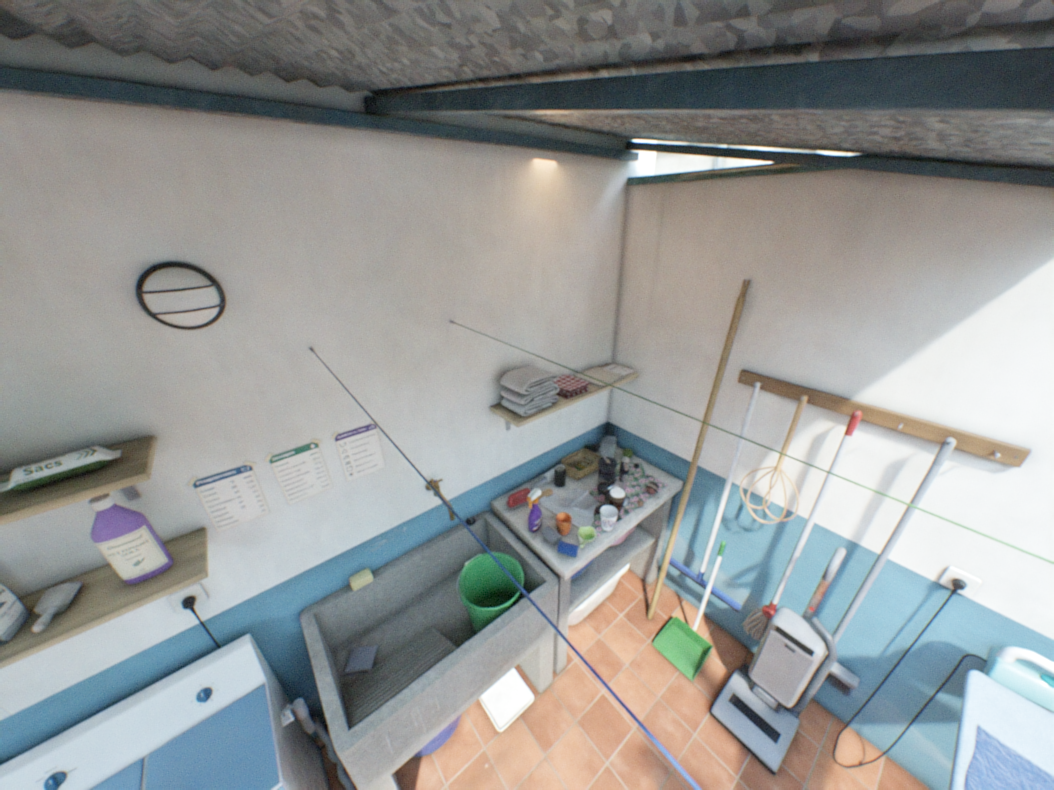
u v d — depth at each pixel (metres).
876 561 1.396
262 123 0.930
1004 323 1.044
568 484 2.070
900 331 1.219
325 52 0.611
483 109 0.671
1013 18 0.221
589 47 0.418
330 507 1.399
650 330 1.971
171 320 0.902
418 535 1.725
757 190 1.414
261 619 1.373
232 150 0.913
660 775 1.607
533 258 1.608
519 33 0.396
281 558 1.344
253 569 1.293
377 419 1.400
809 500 1.596
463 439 1.702
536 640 1.596
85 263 0.824
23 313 0.791
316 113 0.954
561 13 0.341
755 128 0.878
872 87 0.300
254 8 0.386
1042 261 0.964
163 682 1.144
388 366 1.358
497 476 1.932
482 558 1.699
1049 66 0.237
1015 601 1.187
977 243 1.040
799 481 1.606
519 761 1.657
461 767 1.641
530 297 1.671
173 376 0.986
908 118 0.551
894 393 1.276
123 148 0.803
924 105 0.282
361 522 1.507
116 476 0.835
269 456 1.202
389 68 0.645
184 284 0.890
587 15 0.330
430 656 1.358
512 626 1.428
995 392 1.095
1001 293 1.032
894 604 1.458
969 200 1.028
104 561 1.022
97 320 0.864
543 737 1.733
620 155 1.662
